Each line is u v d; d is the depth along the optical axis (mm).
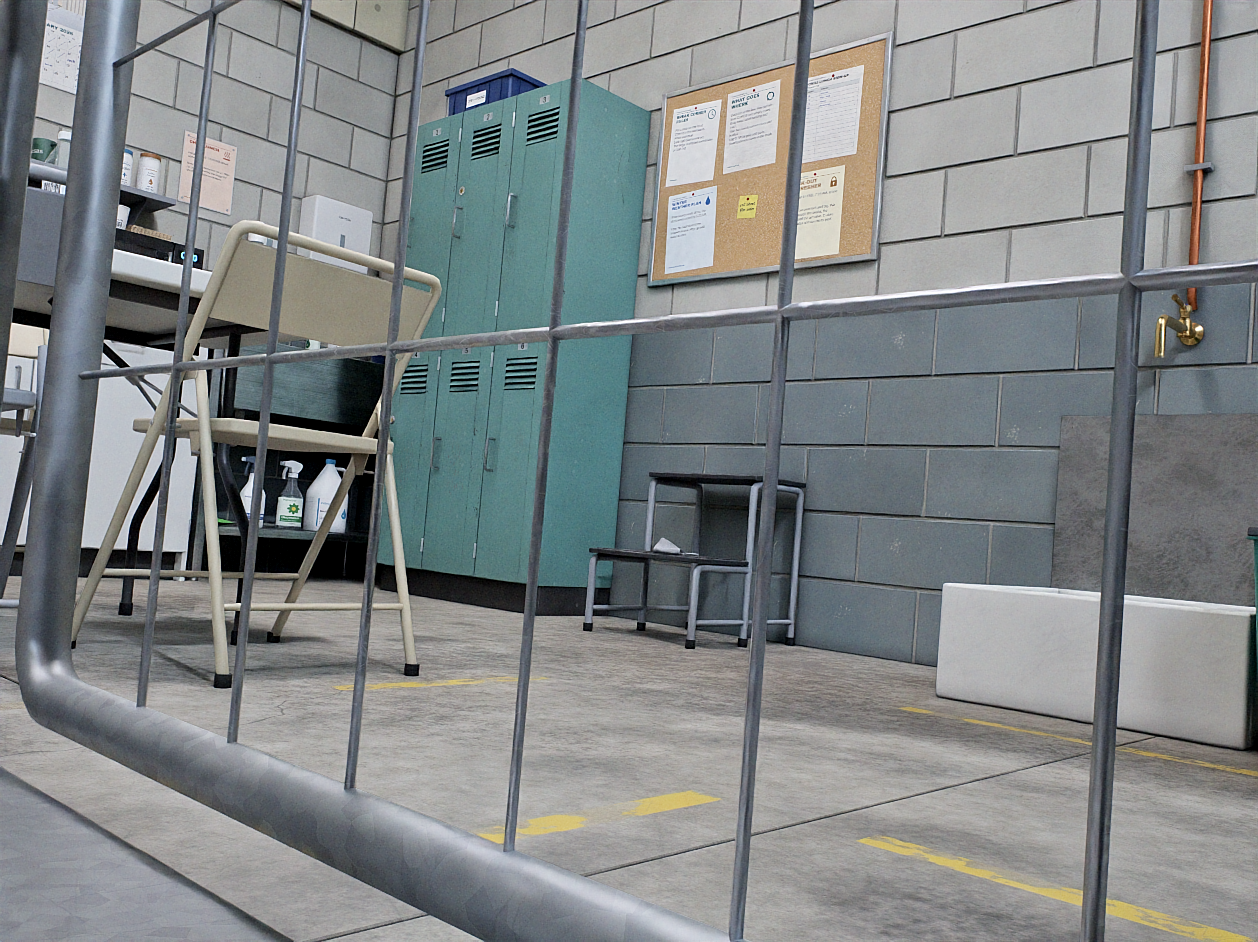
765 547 243
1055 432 2902
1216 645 2042
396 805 325
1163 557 2689
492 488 3829
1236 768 1808
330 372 4319
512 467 3768
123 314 2475
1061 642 2234
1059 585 2853
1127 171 199
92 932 319
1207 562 2621
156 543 446
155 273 2064
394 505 2153
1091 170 2903
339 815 328
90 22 525
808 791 1374
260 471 397
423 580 4107
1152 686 2110
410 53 5114
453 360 4047
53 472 512
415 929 809
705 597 3637
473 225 4043
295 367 4207
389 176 5135
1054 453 2899
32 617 508
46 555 511
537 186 3820
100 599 3015
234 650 2221
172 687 1737
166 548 3834
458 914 286
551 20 4451
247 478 4673
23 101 541
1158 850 1225
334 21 4898
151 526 3794
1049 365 2929
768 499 244
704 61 3870
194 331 1875
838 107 3450
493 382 3880
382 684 1940
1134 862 1165
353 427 5047
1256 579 1909
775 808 1272
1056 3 3016
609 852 1043
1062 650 2231
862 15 3438
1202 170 2693
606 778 1353
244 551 2308
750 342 3612
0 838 396
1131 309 195
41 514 511
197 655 2108
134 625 2496
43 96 4048
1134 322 195
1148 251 2786
